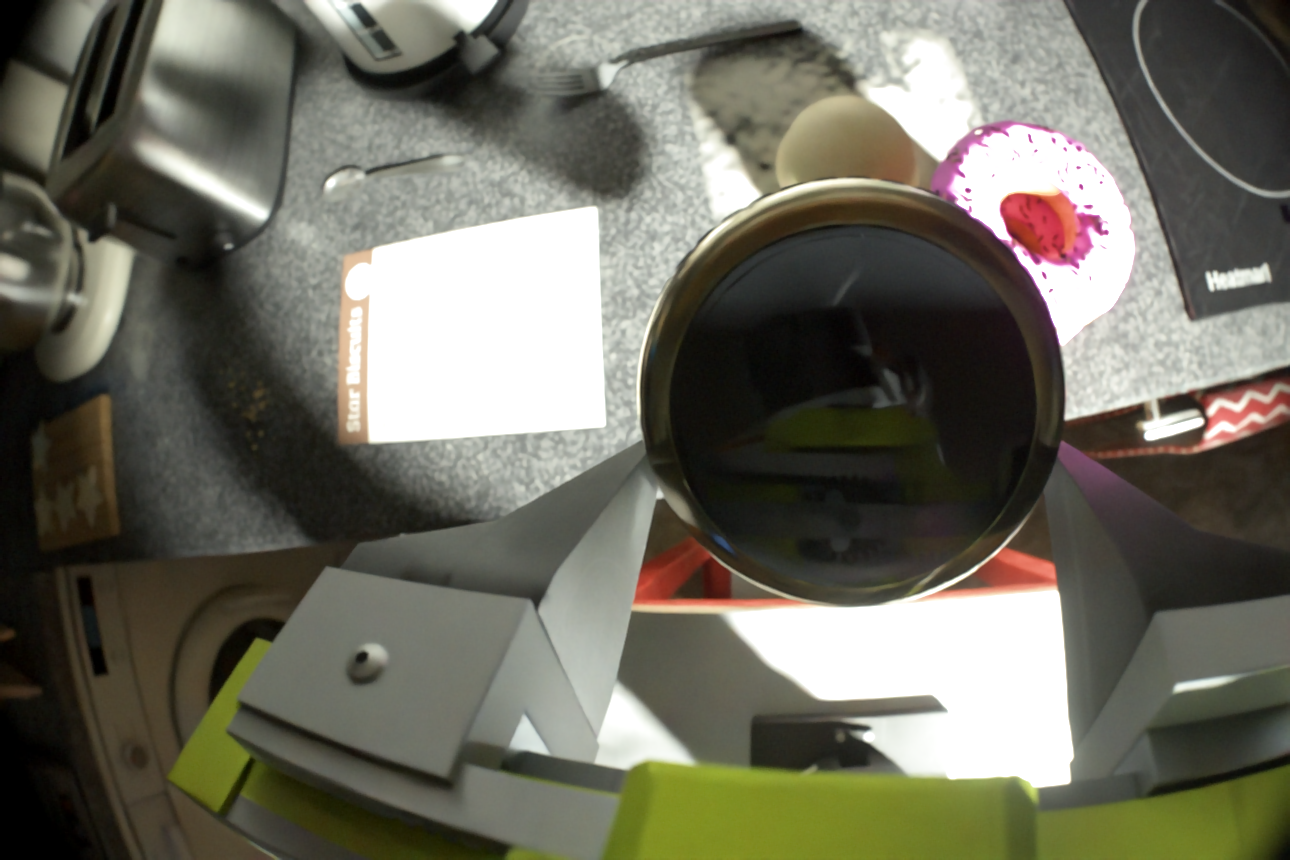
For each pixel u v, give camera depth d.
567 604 0.094
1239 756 0.050
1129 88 0.380
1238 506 1.105
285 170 0.489
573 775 0.076
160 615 0.802
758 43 0.438
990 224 0.259
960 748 0.404
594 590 0.105
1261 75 0.355
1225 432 0.507
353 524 0.453
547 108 0.460
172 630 0.819
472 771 0.064
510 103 0.466
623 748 0.445
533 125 0.460
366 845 0.064
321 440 0.465
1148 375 0.369
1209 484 1.127
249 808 0.067
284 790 0.070
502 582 0.090
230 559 1.004
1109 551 0.081
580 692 0.098
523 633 0.081
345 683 0.074
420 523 0.444
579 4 0.467
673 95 0.444
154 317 0.520
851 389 0.104
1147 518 0.084
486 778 0.063
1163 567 0.071
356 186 0.482
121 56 0.344
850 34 0.427
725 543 0.117
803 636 0.433
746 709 0.434
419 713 0.069
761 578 0.118
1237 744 0.052
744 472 0.112
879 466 0.105
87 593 0.660
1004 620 0.410
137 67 0.320
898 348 0.100
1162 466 1.156
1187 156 0.367
